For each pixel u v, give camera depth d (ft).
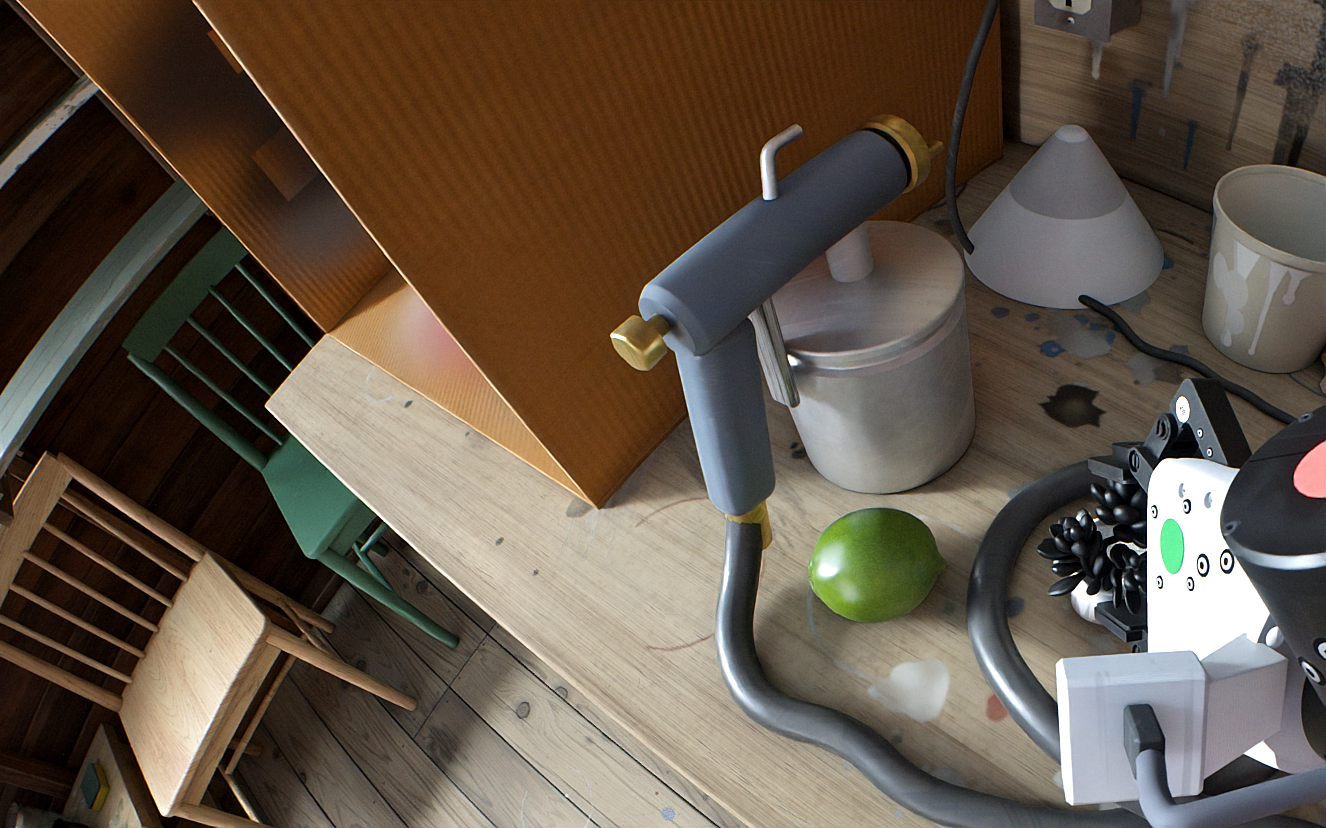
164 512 3.034
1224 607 0.785
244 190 1.021
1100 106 1.465
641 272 1.121
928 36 1.158
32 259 1.271
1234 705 0.633
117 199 1.513
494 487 1.468
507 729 4.442
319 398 1.572
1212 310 1.438
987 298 1.556
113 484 2.539
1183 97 1.332
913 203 1.571
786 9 0.877
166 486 2.950
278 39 0.330
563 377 1.142
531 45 0.613
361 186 0.579
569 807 4.340
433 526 1.452
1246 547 0.450
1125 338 1.531
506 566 1.424
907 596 1.260
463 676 4.521
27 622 2.301
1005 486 1.446
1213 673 0.617
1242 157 1.416
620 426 1.345
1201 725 0.612
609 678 1.369
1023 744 1.342
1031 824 1.243
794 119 1.110
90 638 2.857
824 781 1.329
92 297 1.375
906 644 1.379
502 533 1.441
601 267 1.041
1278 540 0.434
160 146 0.711
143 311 2.098
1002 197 1.440
